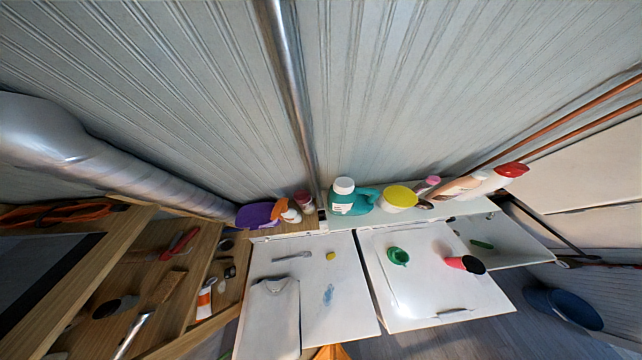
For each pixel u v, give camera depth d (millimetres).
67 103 218
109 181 275
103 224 402
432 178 458
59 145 215
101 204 433
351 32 184
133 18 153
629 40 233
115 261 343
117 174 276
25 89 197
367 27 182
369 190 406
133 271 579
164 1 146
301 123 272
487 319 1219
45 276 310
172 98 229
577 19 200
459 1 171
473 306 697
